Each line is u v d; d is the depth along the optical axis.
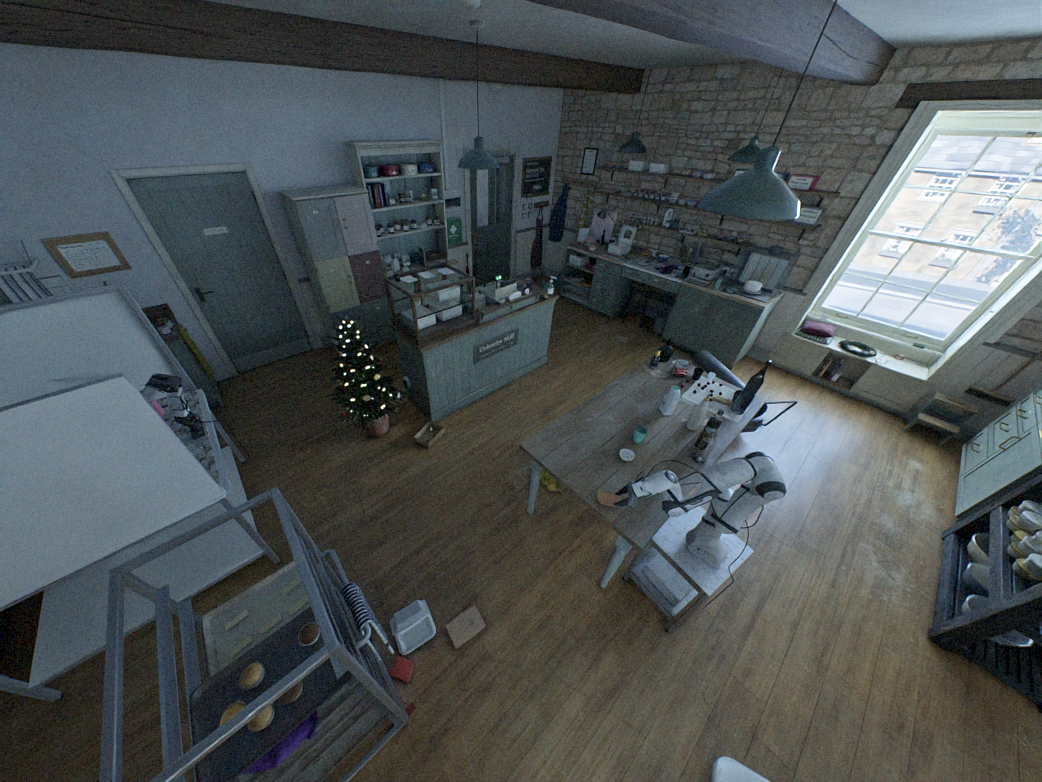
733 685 1.888
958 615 2.082
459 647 2.009
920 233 3.340
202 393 2.488
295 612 1.313
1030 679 1.855
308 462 3.062
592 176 5.268
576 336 4.886
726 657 1.986
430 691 1.854
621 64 3.859
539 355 4.171
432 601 2.197
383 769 1.631
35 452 1.264
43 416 1.232
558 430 2.305
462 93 4.166
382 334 4.496
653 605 2.194
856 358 3.704
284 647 1.122
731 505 1.586
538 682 1.889
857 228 3.338
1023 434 2.520
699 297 4.138
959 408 3.304
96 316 2.030
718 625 2.112
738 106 3.696
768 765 1.655
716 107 3.836
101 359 2.135
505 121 4.707
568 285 5.750
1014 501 2.219
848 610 2.185
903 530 2.618
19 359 1.914
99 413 1.330
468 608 2.128
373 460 3.089
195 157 2.994
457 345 3.169
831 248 3.530
